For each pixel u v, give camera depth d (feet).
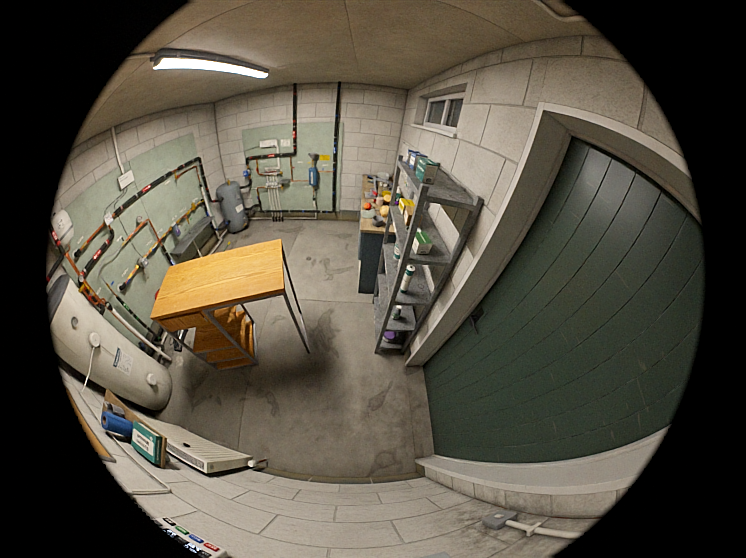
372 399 4.877
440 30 1.160
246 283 3.262
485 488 1.249
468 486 1.548
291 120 6.851
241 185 8.860
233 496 1.003
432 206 4.301
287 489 1.879
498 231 2.178
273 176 8.790
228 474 1.660
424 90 4.300
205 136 5.563
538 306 1.906
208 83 2.377
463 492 1.568
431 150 4.226
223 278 3.244
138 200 2.968
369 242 5.866
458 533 0.629
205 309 2.797
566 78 0.540
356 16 1.033
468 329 3.536
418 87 4.827
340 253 9.149
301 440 3.725
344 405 4.652
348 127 7.471
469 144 2.546
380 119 7.255
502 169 1.896
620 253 0.799
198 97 3.225
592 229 1.119
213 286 3.060
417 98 5.052
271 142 7.299
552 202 1.639
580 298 1.286
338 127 7.380
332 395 4.809
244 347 4.528
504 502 0.854
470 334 3.443
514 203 1.871
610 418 0.526
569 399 1.120
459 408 3.300
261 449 3.246
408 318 5.109
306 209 10.496
